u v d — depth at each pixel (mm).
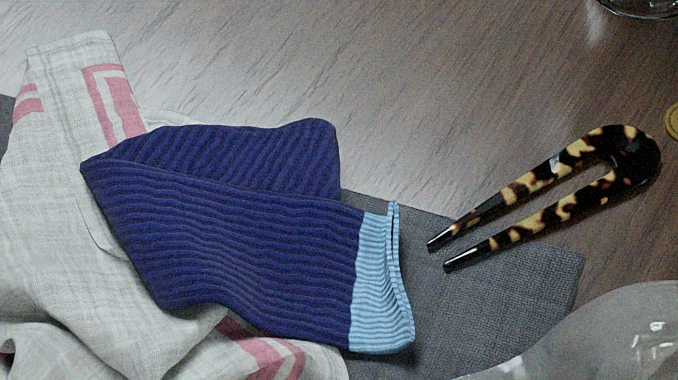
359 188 704
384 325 656
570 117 728
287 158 694
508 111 729
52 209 678
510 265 680
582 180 708
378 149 716
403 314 648
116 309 644
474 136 721
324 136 699
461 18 762
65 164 694
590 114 729
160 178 672
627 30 758
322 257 667
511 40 754
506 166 712
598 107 731
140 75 739
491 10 765
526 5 767
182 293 640
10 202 673
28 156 694
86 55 730
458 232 688
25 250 653
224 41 752
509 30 758
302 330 648
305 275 663
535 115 728
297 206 677
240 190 679
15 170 688
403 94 734
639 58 749
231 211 672
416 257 682
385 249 665
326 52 748
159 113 715
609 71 744
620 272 680
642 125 726
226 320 660
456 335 660
